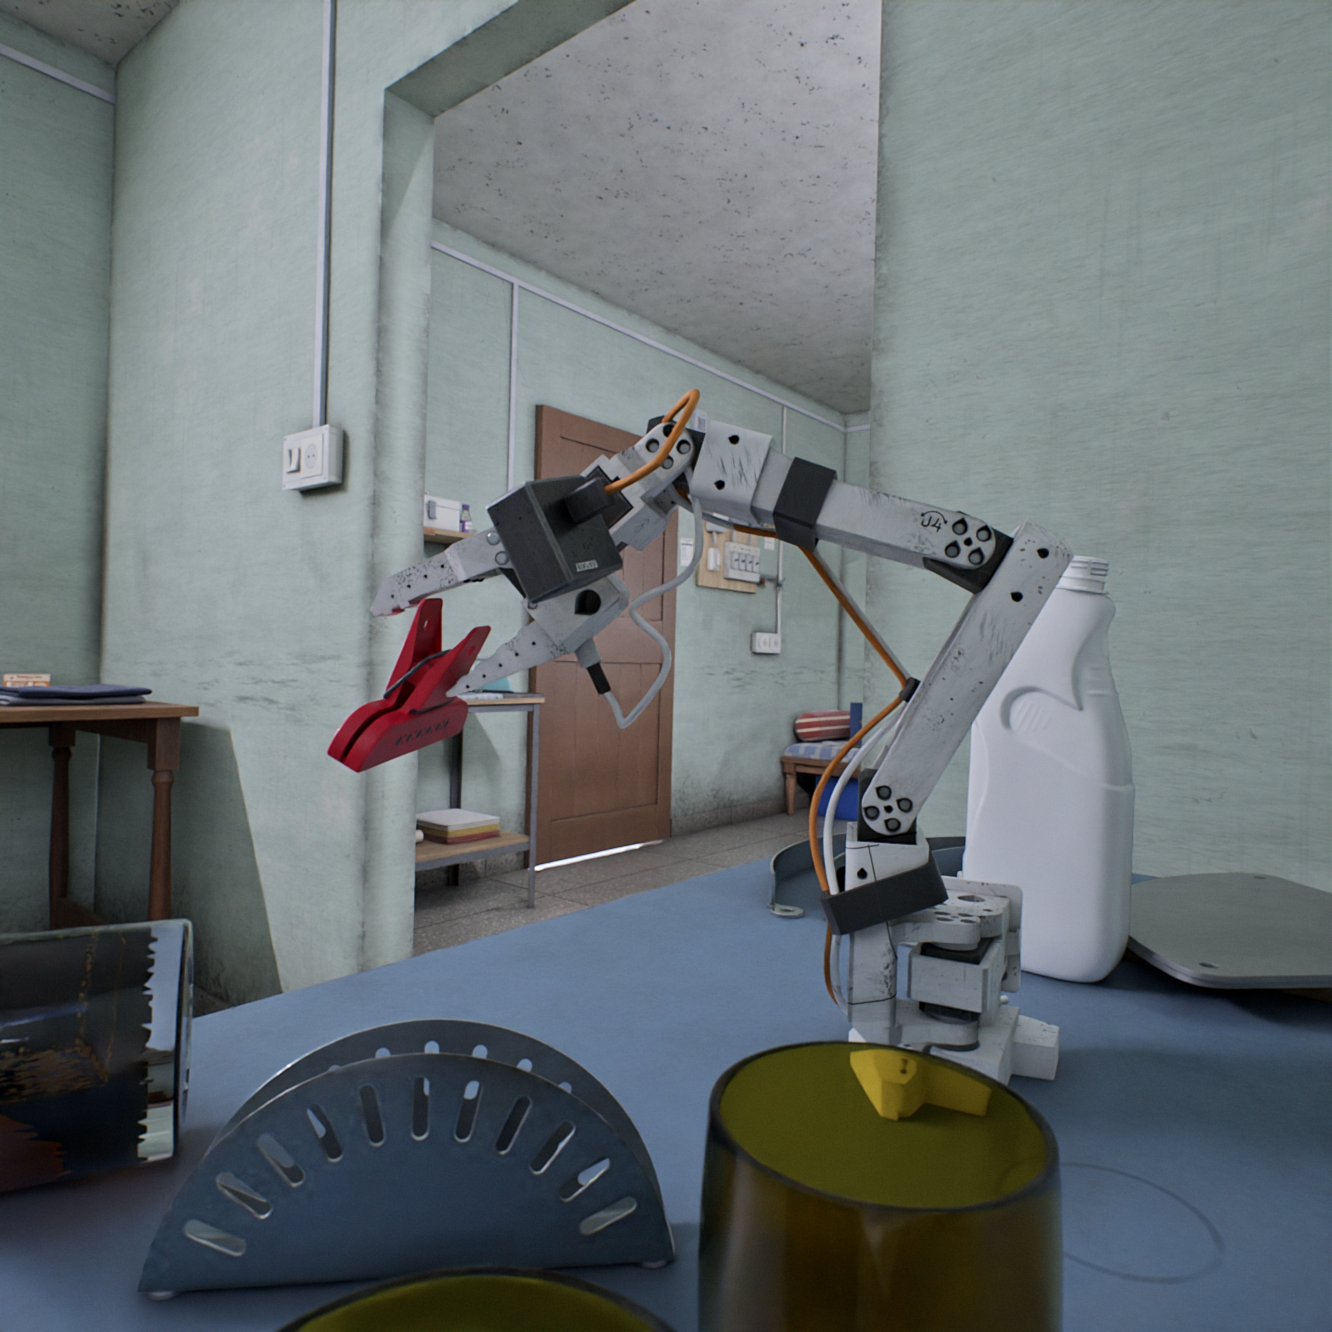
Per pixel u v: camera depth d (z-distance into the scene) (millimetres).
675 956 568
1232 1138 363
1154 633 906
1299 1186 330
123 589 2563
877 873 379
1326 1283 278
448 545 3622
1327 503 819
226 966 2136
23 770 2521
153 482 2443
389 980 513
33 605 2530
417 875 3535
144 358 2496
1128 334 927
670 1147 345
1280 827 838
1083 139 956
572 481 359
